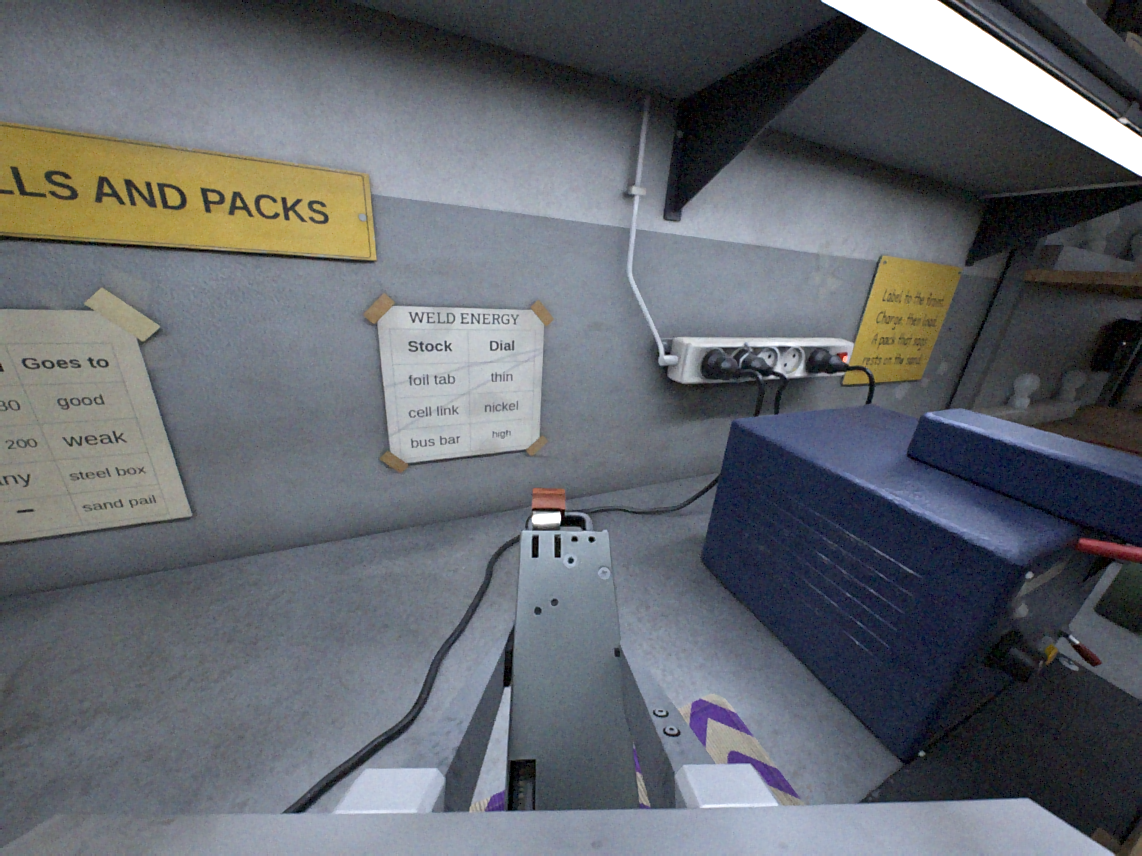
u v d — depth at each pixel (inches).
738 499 14.96
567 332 18.15
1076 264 31.45
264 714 10.41
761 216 20.27
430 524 18.46
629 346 19.77
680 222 18.53
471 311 15.97
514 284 16.44
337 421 15.51
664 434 22.80
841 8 8.89
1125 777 10.01
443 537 17.66
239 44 11.04
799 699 11.88
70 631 12.13
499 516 19.44
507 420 18.29
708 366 19.02
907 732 10.18
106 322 11.78
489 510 19.78
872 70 13.00
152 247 11.74
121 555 14.12
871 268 25.08
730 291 21.14
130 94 10.55
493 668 4.47
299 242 12.96
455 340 16.11
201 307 12.67
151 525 14.18
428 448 17.23
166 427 13.38
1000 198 27.06
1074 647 12.53
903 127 17.22
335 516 16.77
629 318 19.21
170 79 10.74
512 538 17.59
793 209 20.94
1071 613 12.55
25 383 11.52
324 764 9.50
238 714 10.36
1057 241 32.35
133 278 11.81
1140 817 9.22
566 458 20.58
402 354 15.48
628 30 11.95
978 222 28.03
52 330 11.38
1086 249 33.23
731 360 18.43
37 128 9.99
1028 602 9.21
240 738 9.86
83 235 10.96
